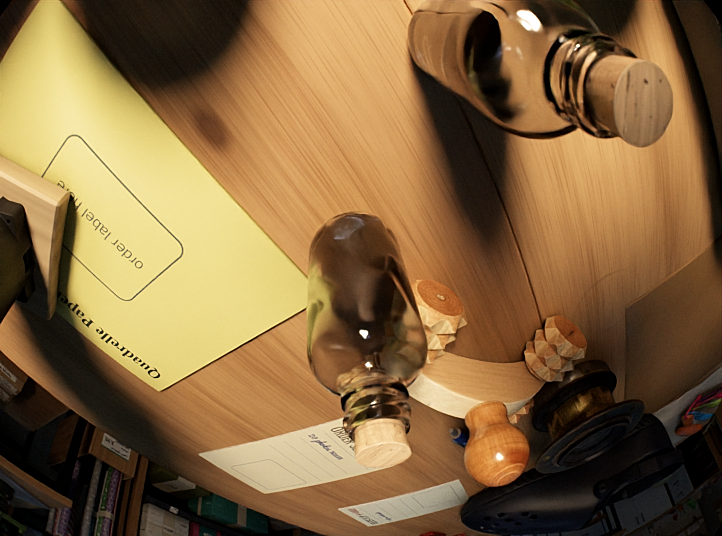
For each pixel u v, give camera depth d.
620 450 0.335
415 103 0.140
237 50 0.120
